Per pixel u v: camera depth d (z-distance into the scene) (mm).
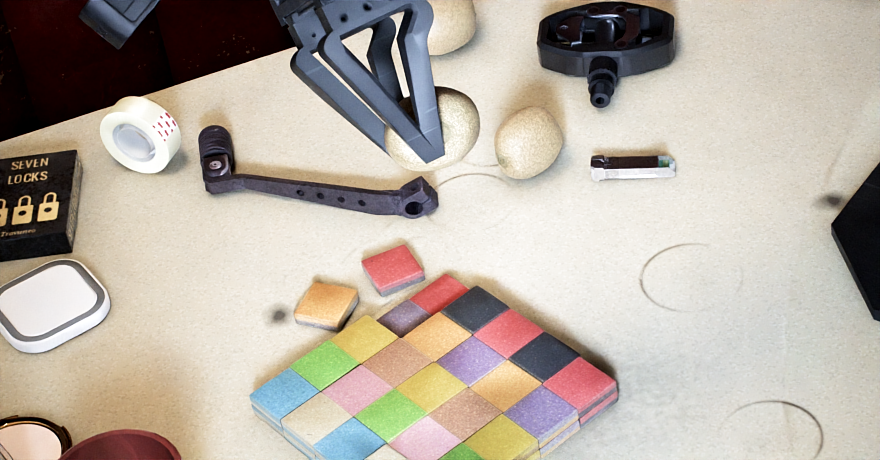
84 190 1588
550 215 1499
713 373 1366
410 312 1431
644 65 1595
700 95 1575
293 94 1641
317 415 1358
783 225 1460
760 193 1487
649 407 1352
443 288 1445
